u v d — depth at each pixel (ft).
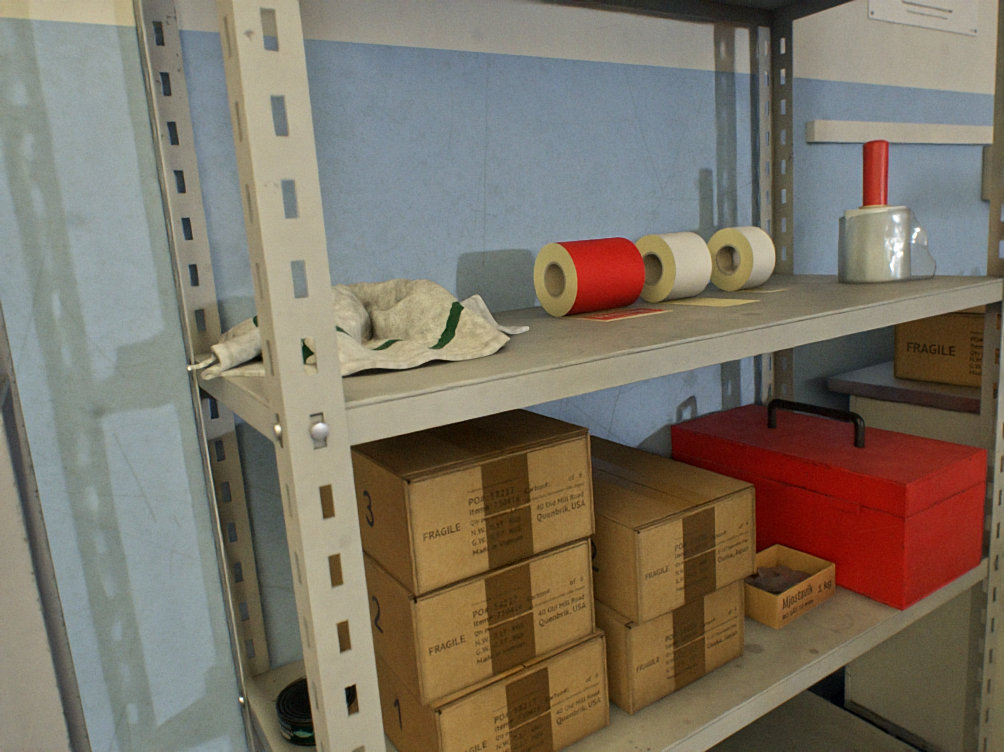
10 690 1.774
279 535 2.932
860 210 3.322
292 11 1.446
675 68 3.770
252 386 1.902
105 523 2.586
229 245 2.702
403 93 2.996
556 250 2.860
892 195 4.944
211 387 2.315
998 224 3.250
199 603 2.793
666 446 4.053
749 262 3.323
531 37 3.289
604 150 3.584
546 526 2.197
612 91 3.569
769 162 4.161
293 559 1.684
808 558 3.245
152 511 2.665
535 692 2.247
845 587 3.210
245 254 2.737
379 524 2.131
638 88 3.654
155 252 2.572
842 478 3.138
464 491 2.026
